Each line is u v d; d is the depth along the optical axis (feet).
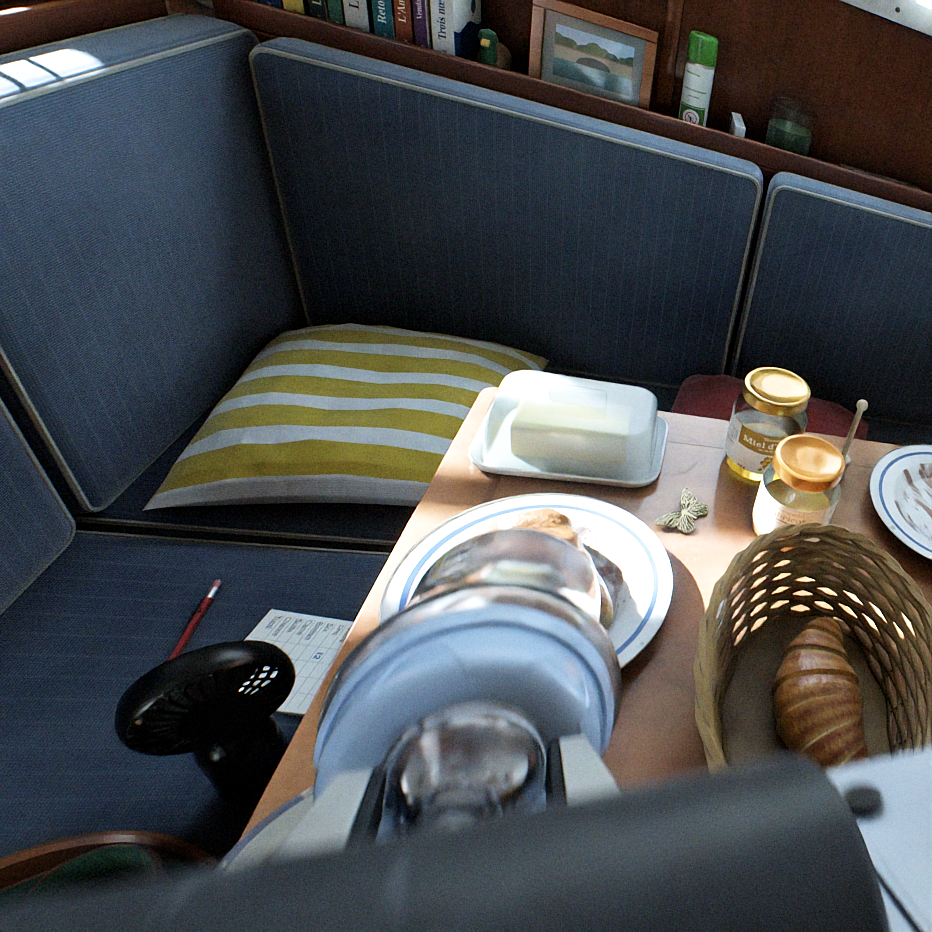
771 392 2.073
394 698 0.392
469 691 0.412
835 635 1.675
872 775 0.316
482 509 1.698
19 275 1.769
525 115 2.781
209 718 1.504
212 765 1.591
